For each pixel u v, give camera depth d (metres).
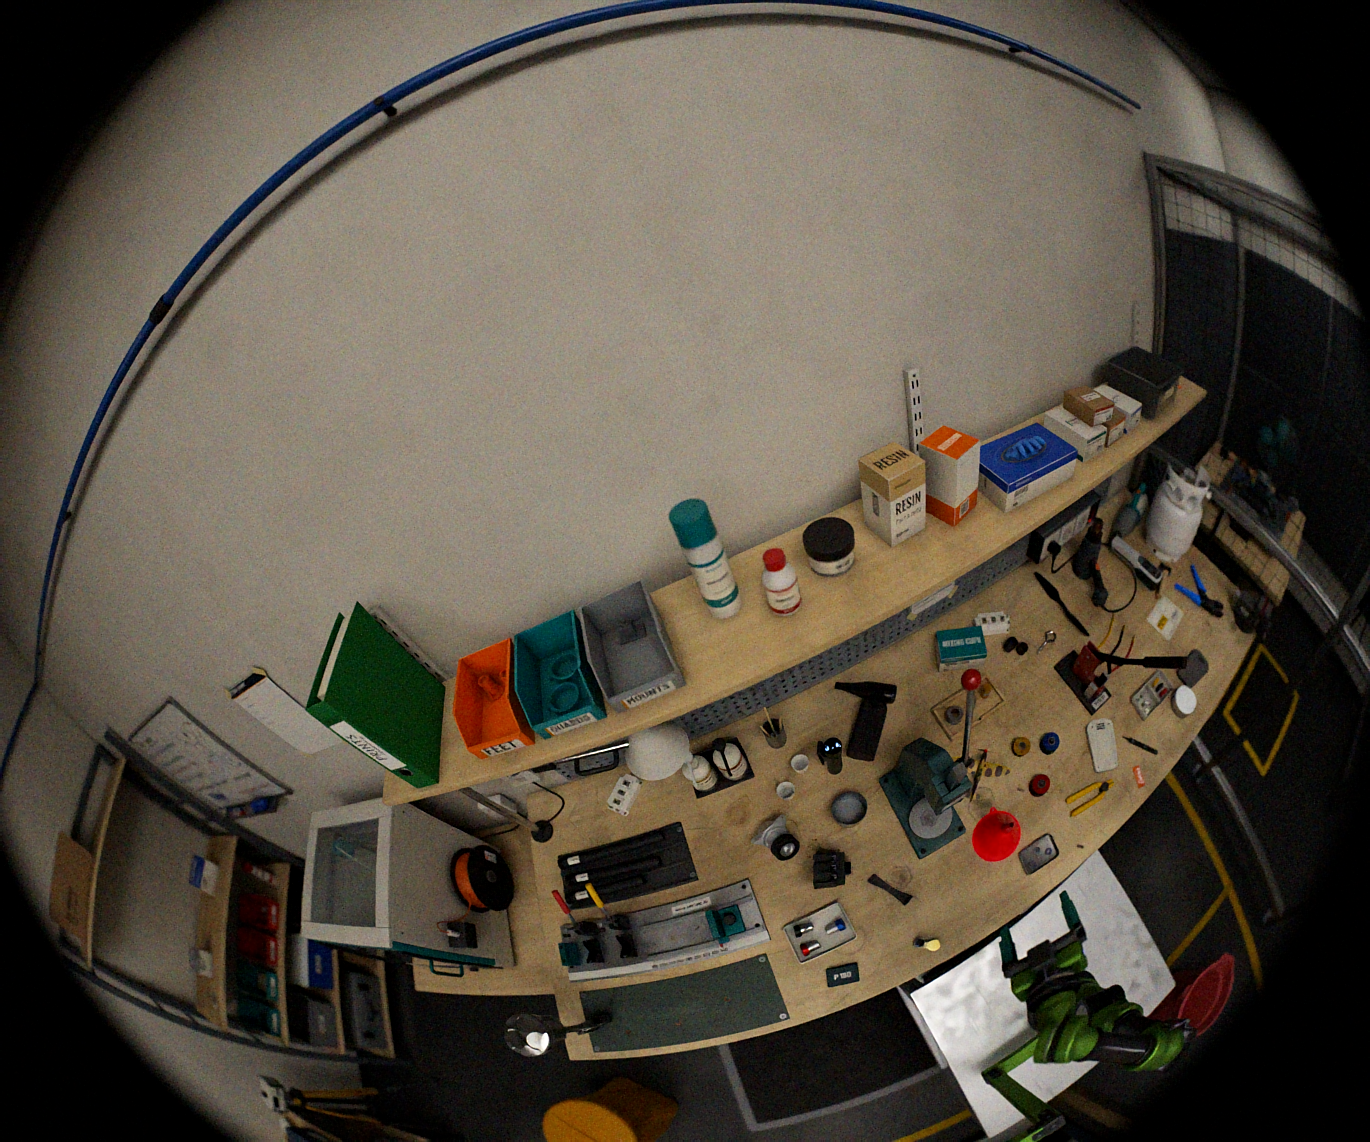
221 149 0.176
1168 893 0.574
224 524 0.508
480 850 0.984
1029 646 0.943
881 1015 0.889
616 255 0.484
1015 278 0.584
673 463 0.683
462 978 0.843
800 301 0.570
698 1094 0.805
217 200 0.228
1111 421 0.585
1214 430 1.160
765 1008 0.578
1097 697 0.740
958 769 0.555
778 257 0.524
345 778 0.974
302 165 0.248
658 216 0.463
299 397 0.460
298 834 1.169
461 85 0.281
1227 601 0.617
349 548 0.616
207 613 0.579
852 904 0.703
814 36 0.295
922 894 0.656
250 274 0.326
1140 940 0.314
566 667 0.717
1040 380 0.740
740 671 0.610
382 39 0.184
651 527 0.741
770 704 1.147
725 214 0.475
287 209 0.298
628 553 0.760
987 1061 0.317
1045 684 0.852
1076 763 0.678
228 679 0.680
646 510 0.720
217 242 0.246
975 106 0.359
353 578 0.648
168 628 0.555
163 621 0.541
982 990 0.475
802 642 0.608
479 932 0.845
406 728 0.611
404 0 0.146
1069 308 0.637
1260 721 0.470
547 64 0.292
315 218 0.326
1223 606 0.621
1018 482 0.586
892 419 0.723
